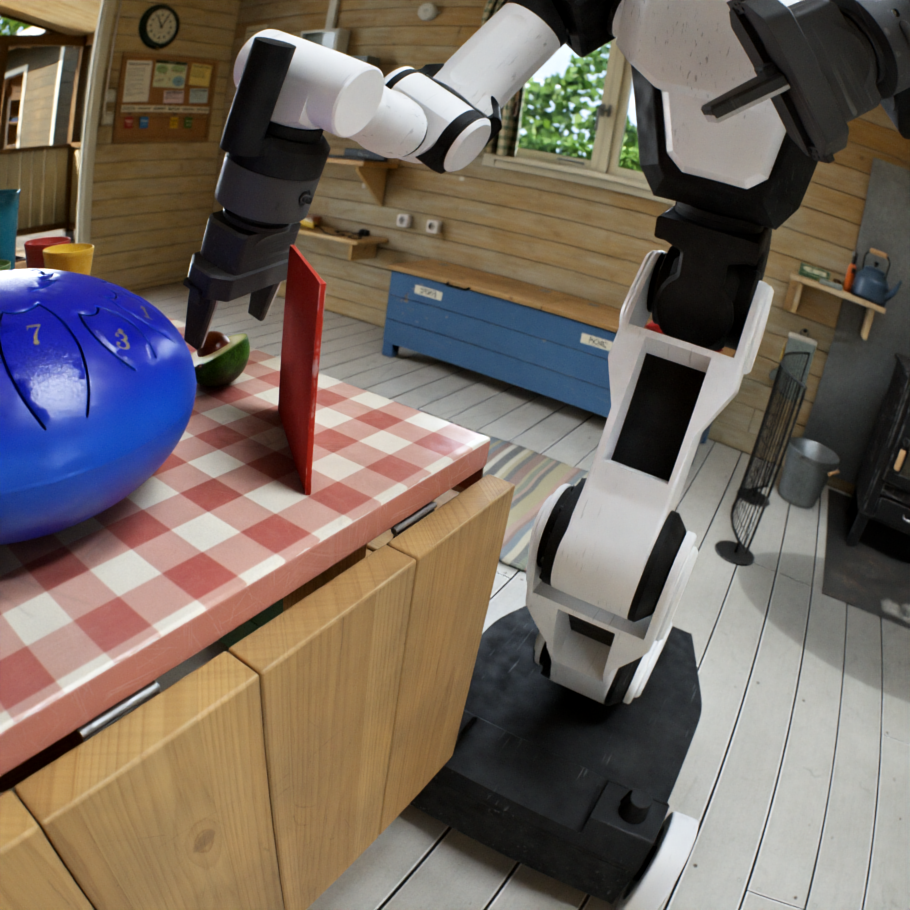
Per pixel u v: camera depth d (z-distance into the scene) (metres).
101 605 0.340
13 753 0.249
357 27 3.125
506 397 2.939
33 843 0.230
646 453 0.785
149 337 0.385
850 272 2.224
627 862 0.791
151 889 0.325
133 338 0.369
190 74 3.424
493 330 2.859
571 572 0.758
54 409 0.303
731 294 0.740
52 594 0.337
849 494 2.581
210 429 0.565
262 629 0.405
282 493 0.489
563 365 2.738
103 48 2.811
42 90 5.712
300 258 0.503
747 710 1.345
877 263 2.124
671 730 1.062
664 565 0.717
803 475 2.318
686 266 0.733
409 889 0.883
